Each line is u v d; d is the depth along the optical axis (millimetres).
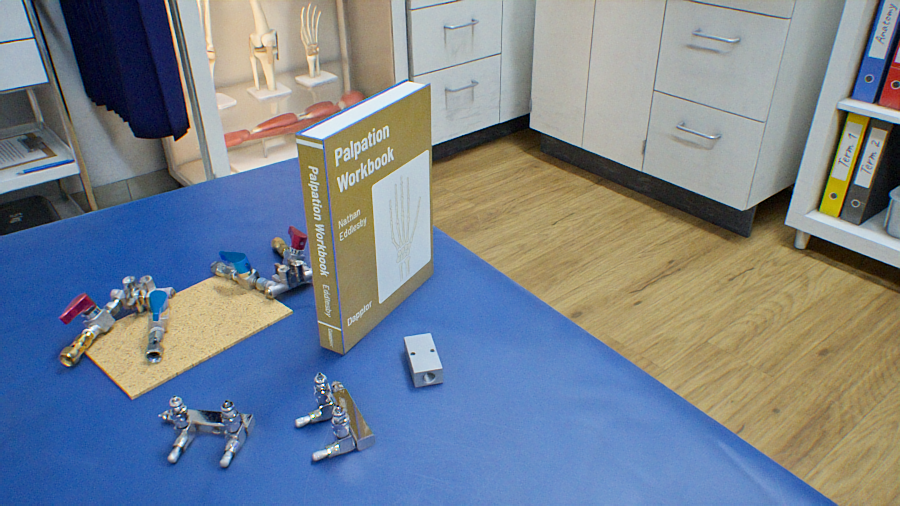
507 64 2802
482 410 717
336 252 723
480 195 2596
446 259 959
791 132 2212
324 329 783
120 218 1065
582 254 2248
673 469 653
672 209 2491
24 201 2186
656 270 2166
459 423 702
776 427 1619
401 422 703
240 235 1017
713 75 2134
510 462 660
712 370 1782
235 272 898
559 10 2498
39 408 728
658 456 666
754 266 2179
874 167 2029
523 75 2885
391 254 820
